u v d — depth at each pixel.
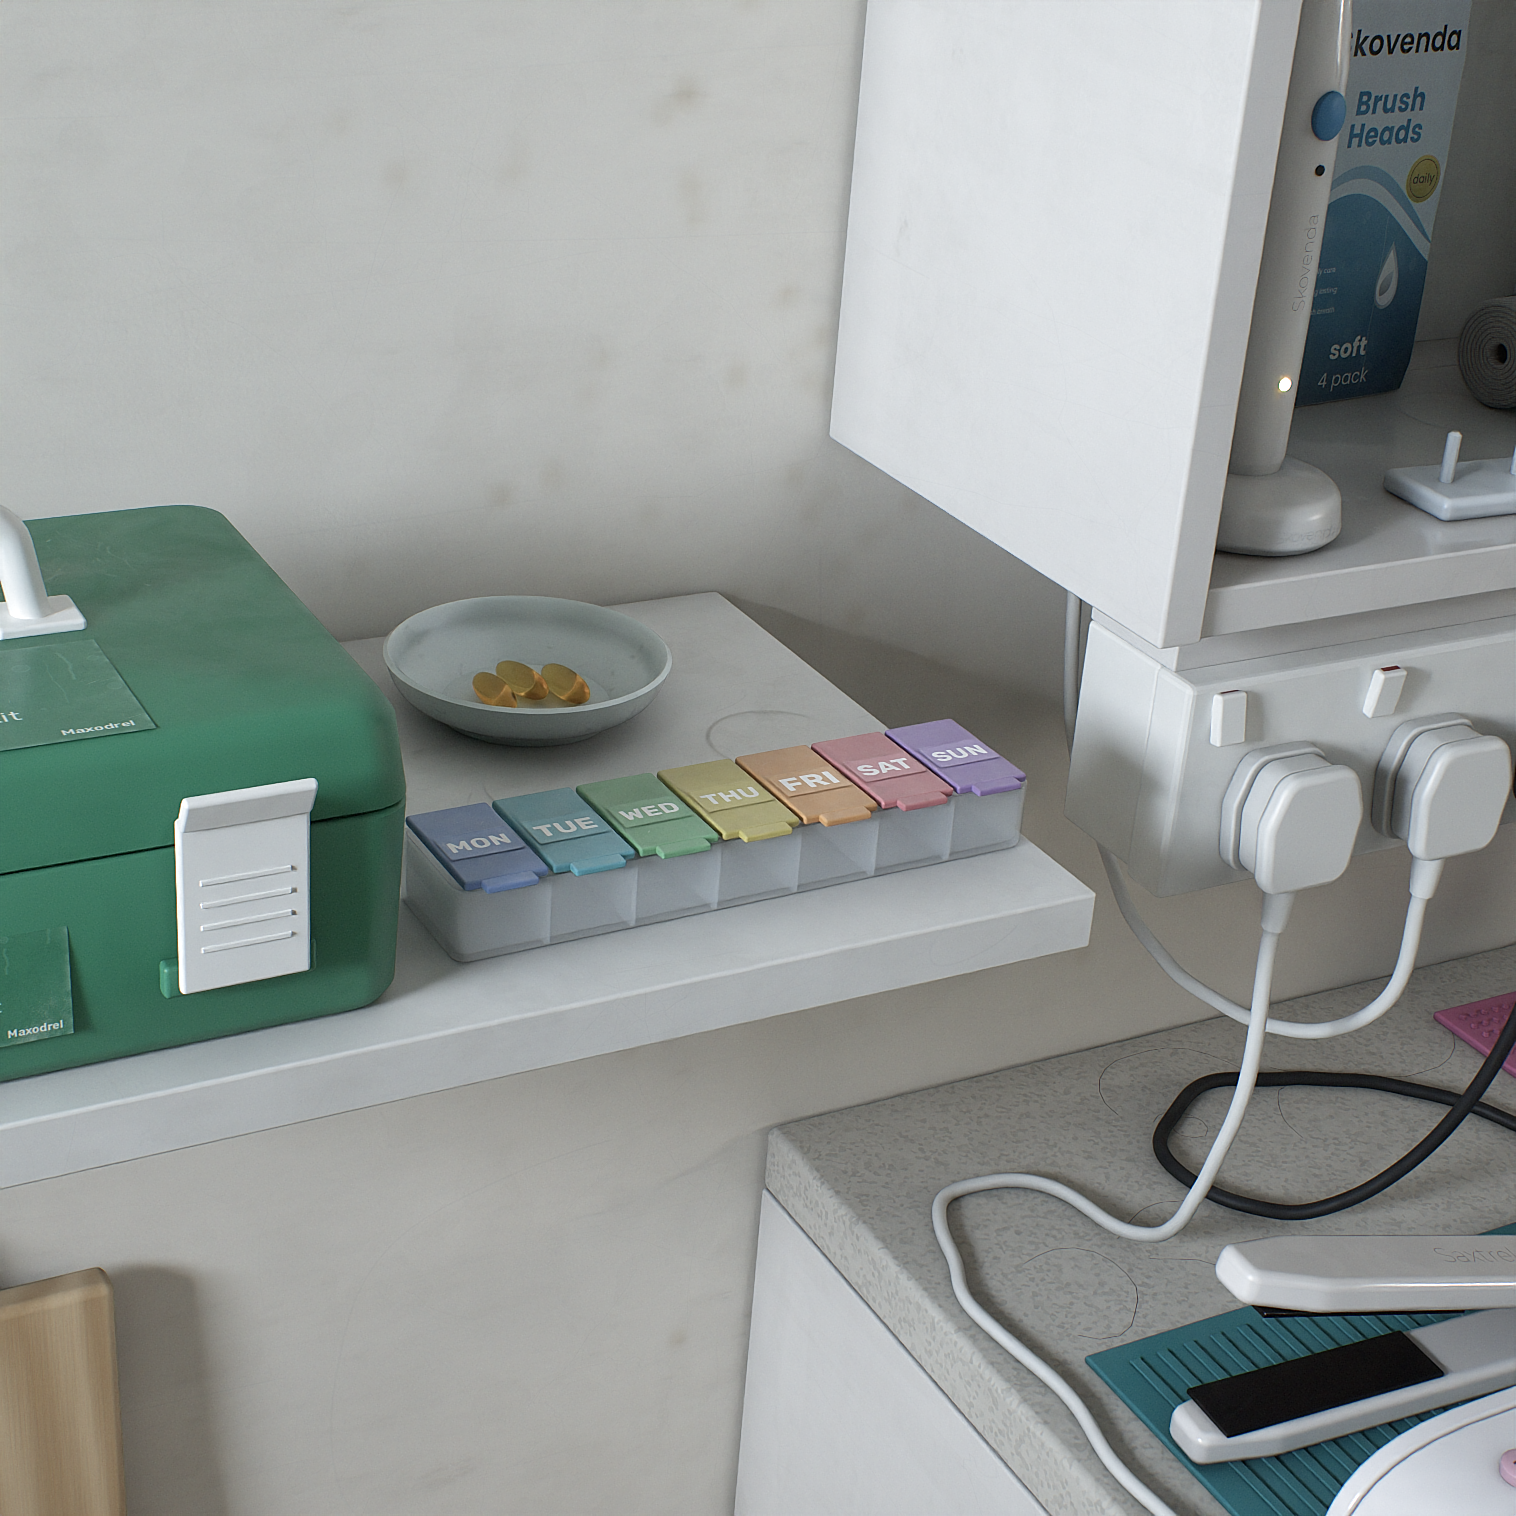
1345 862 0.826
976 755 0.752
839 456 0.923
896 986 0.711
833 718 0.828
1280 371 0.783
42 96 0.737
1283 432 0.796
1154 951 0.973
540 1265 1.017
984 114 0.797
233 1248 0.941
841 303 0.891
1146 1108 1.071
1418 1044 1.133
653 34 0.820
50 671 0.615
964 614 0.981
